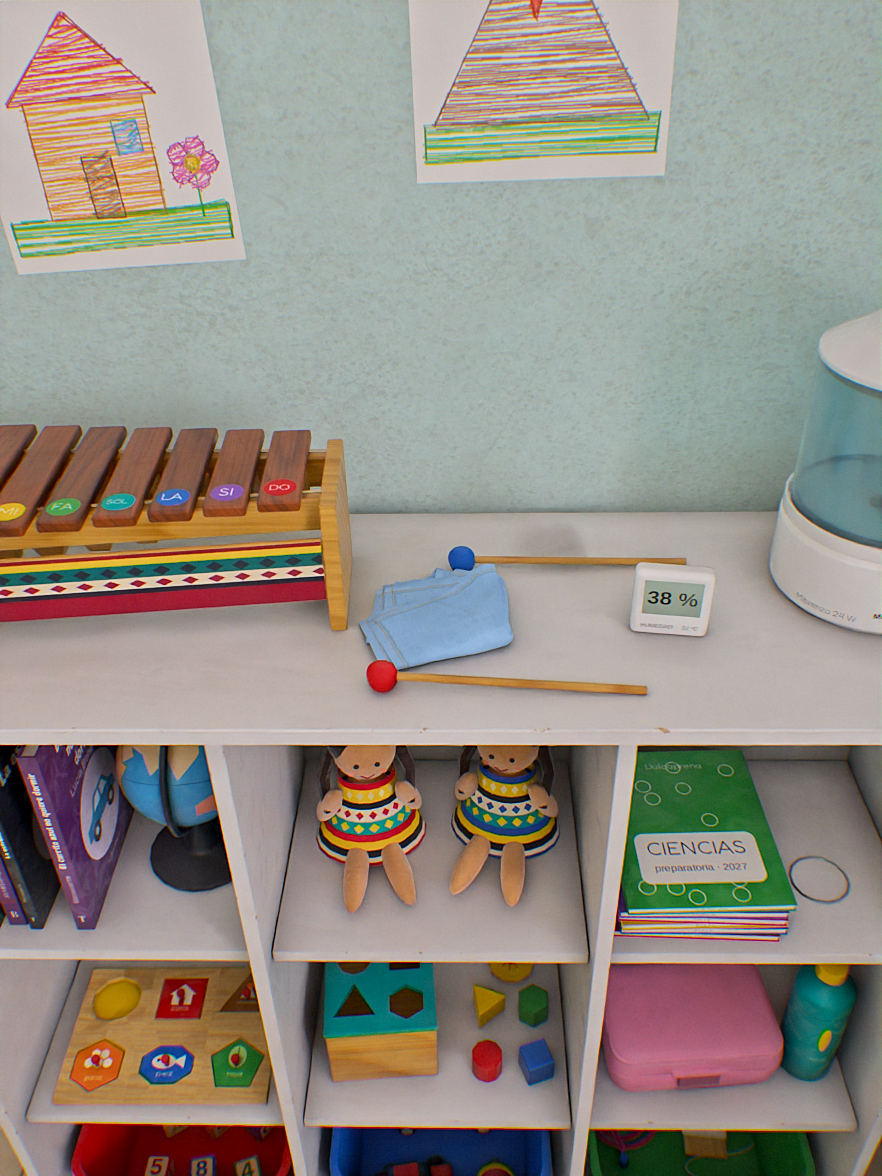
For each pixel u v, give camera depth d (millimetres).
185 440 887
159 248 904
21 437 898
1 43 812
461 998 1326
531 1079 1221
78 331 951
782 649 846
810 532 847
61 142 855
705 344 946
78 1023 1293
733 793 1108
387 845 1091
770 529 999
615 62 811
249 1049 1261
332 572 842
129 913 1054
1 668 845
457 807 1140
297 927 1036
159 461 865
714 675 820
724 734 770
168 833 1128
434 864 1099
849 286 912
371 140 850
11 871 988
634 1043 1191
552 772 1067
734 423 992
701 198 871
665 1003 1232
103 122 845
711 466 1019
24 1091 1211
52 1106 1218
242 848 894
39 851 1031
